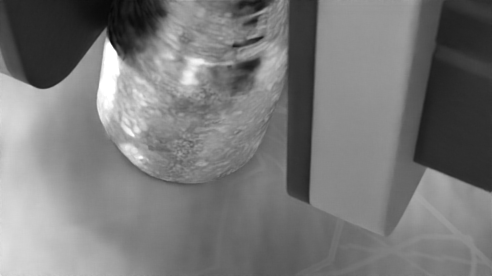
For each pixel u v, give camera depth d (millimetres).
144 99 77
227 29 71
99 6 79
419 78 57
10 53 71
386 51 53
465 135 61
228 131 79
